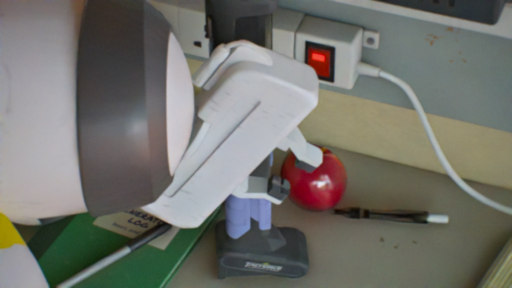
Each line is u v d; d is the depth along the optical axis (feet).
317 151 3.954
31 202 2.086
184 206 4.040
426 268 4.660
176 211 4.055
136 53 2.039
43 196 2.077
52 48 2.029
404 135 4.961
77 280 4.558
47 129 2.015
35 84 2.010
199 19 4.719
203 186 3.975
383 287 4.599
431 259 4.690
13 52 2.020
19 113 2.007
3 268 2.021
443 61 4.616
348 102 4.957
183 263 4.687
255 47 3.669
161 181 2.112
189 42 4.801
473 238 4.760
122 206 2.124
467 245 4.736
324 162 4.727
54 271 4.612
